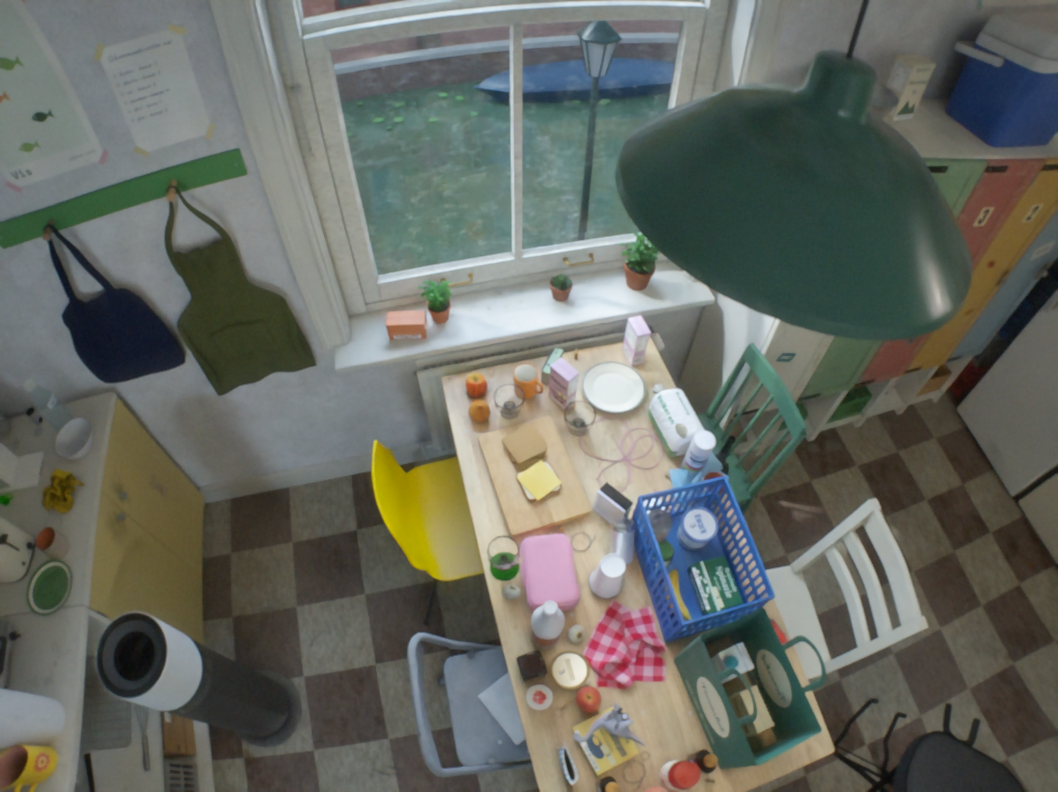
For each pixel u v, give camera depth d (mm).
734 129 478
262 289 1671
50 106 1064
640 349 1986
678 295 2129
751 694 1038
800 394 2265
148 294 1597
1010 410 2418
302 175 1501
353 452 2545
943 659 2058
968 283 470
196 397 2011
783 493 2583
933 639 2117
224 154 1323
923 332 444
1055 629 2087
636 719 1368
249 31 1100
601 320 2065
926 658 2070
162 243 1479
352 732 1979
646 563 1559
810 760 1270
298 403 2192
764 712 1209
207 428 2163
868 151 441
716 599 1505
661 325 2370
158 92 1144
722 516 1613
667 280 2177
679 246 482
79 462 1644
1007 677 1981
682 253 480
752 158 458
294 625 2225
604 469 1811
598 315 2065
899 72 1386
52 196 1237
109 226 1374
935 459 2669
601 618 1532
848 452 2708
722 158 475
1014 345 2331
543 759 1311
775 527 2482
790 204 441
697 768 1163
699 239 474
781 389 1857
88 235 1368
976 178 1457
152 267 1529
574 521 1707
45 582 1386
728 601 1500
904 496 2549
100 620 1427
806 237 438
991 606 2178
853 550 1598
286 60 1296
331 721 2000
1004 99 1357
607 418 1924
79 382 1772
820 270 436
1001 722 1876
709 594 1514
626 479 1789
